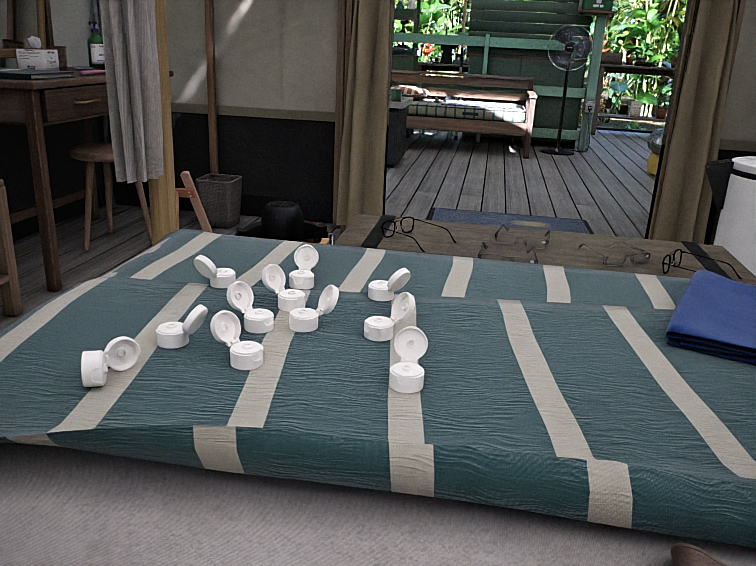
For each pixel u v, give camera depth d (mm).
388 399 719
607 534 538
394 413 692
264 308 941
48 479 571
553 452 634
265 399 707
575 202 4345
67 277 2626
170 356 790
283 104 3378
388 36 2939
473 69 6594
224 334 790
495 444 644
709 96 2799
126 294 965
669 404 735
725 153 3097
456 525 542
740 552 524
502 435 661
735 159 2331
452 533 533
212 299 964
